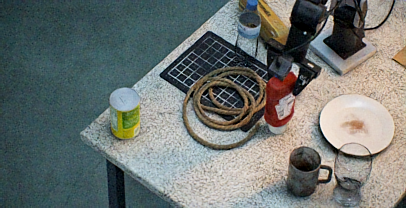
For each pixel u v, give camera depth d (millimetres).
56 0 4044
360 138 2616
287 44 2458
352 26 2741
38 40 3892
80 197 3407
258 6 2852
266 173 2542
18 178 3451
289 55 2459
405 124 2662
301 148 2477
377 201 2493
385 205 2485
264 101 2682
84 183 3446
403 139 2628
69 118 3636
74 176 3465
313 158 2488
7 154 3518
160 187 2504
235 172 2541
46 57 3833
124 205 2826
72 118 3637
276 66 2425
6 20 3961
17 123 3613
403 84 2758
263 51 2824
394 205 2492
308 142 2612
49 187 3430
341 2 2715
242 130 2631
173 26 3963
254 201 2484
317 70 2464
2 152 3523
